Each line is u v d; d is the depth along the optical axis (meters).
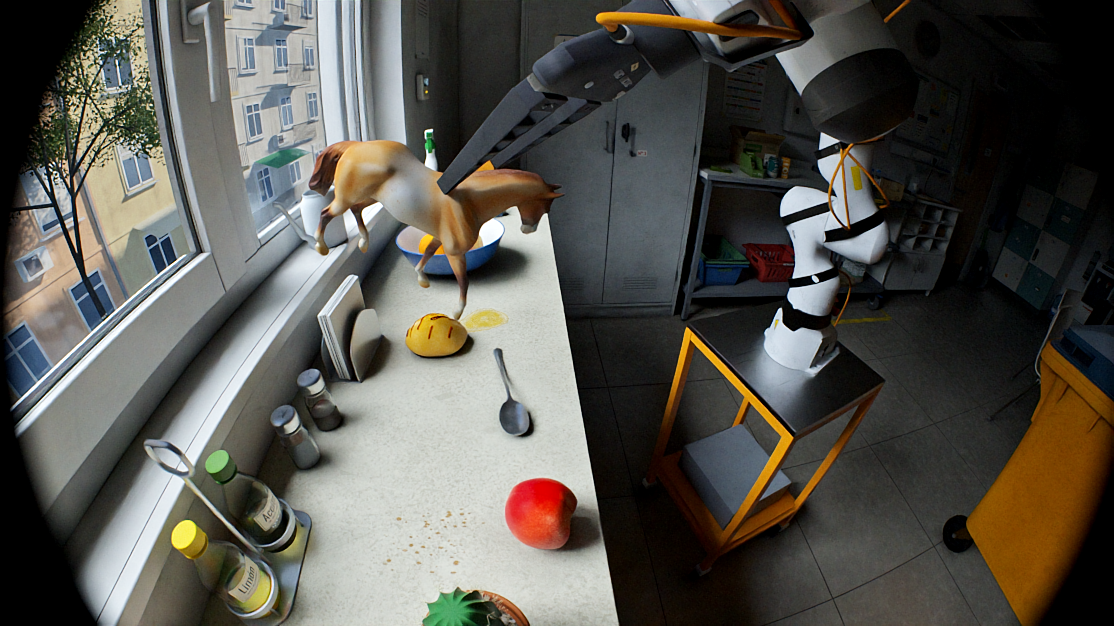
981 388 1.779
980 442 1.414
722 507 1.033
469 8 1.801
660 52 0.198
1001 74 1.995
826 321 0.783
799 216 0.734
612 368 2.015
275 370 0.488
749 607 0.984
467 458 0.477
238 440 0.380
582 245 2.128
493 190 0.300
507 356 0.654
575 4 1.476
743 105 2.232
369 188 0.284
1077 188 1.968
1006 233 3.000
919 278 2.727
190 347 0.394
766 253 2.624
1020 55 1.721
